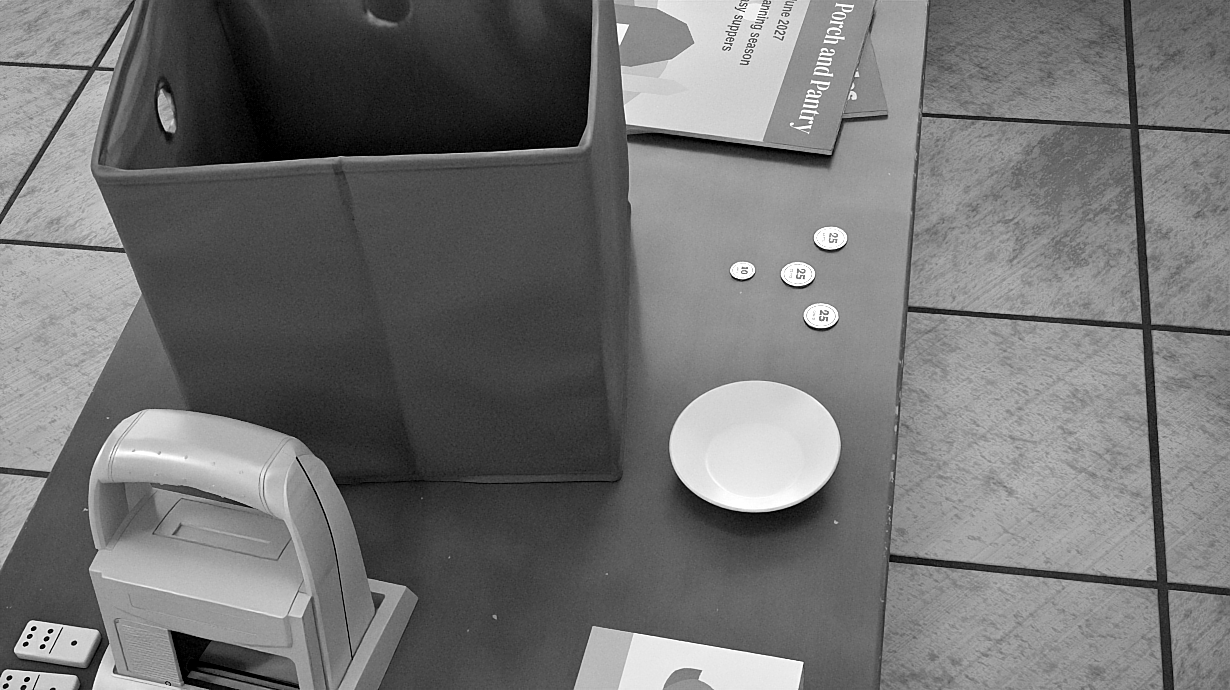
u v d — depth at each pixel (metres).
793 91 1.327
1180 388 1.702
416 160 0.882
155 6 1.024
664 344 1.160
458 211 0.910
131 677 0.970
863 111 1.312
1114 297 1.797
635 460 1.090
